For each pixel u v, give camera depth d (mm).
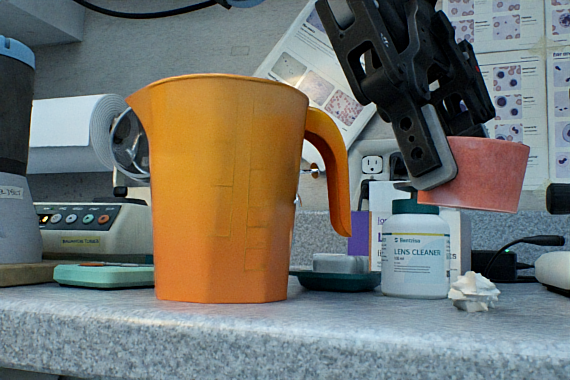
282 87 356
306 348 257
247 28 1011
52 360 308
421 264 411
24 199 499
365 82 255
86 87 1128
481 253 734
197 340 278
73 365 302
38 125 956
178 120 348
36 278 449
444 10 885
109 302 329
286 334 263
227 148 340
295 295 413
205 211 338
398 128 262
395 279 418
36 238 499
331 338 255
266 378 263
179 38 1061
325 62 928
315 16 944
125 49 1104
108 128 963
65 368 304
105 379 296
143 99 368
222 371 271
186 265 343
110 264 448
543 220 782
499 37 850
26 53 511
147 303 330
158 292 358
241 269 343
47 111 961
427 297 410
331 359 253
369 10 252
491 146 252
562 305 392
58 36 1121
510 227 796
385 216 586
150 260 579
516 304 390
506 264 718
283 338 262
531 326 273
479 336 239
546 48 827
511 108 833
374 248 587
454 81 310
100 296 364
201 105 341
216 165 339
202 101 341
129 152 1018
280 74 955
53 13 1067
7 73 488
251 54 1002
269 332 266
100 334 298
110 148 814
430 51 275
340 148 411
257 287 346
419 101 259
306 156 922
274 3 997
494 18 856
